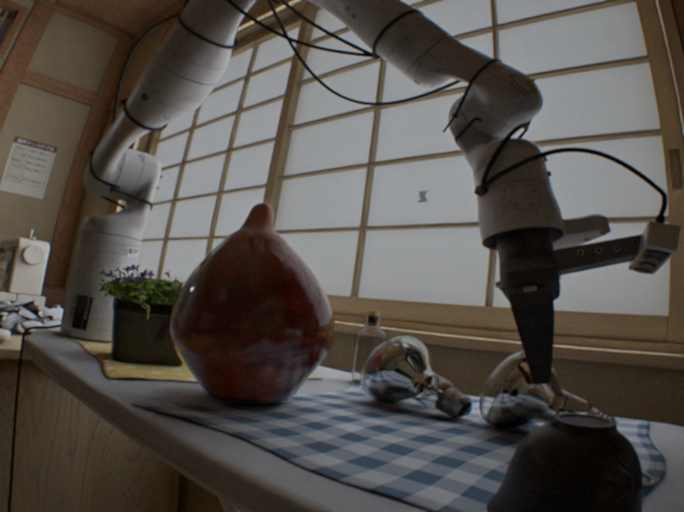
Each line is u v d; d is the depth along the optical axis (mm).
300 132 1103
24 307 956
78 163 1938
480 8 837
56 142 1859
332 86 1070
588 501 138
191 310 324
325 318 351
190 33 451
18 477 710
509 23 768
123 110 529
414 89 903
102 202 1779
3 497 683
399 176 877
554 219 352
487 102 400
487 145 396
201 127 1516
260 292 324
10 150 1696
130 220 600
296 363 329
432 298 771
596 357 524
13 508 693
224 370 317
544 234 359
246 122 1336
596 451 148
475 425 338
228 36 458
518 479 161
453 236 773
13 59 1654
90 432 839
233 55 1505
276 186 1085
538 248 352
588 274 612
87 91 1941
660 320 513
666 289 535
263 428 284
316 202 1008
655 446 274
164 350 466
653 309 541
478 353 653
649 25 583
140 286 474
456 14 874
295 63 1151
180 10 1815
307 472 212
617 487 139
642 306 552
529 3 763
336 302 874
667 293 533
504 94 386
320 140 1049
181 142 1587
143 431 261
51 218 1855
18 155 1724
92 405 322
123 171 595
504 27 782
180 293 350
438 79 419
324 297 366
